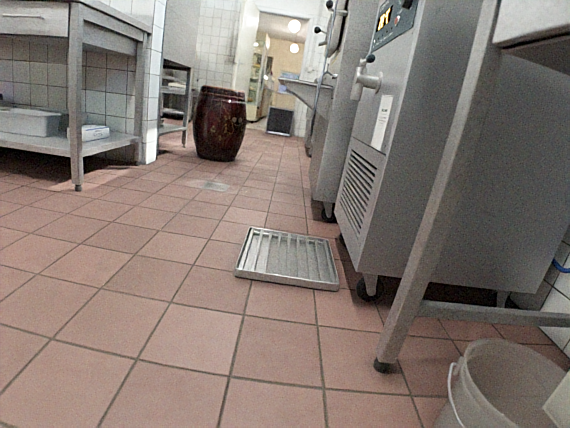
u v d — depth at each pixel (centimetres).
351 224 99.2
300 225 144.1
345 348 72.2
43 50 173.4
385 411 56.3
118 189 147.3
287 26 890.2
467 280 84.3
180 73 472.2
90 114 187.6
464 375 67.8
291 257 111.3
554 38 34.5
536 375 69.2
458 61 64.9
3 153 170.2
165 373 56.6
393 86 75.4
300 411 54.0
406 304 59.1
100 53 174.9
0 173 138.0
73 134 125.7
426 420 55.0
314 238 125.8
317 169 148.4
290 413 53.3
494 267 82.8
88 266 84.0
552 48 33.9
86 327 62.8
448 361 72.0
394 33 79.3
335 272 101.8
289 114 507.4
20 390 44.8
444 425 54.1
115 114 187.6
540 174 73.4
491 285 84.9
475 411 57.7
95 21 121.7
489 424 54.6
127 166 188.5
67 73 178.6
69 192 132.4
